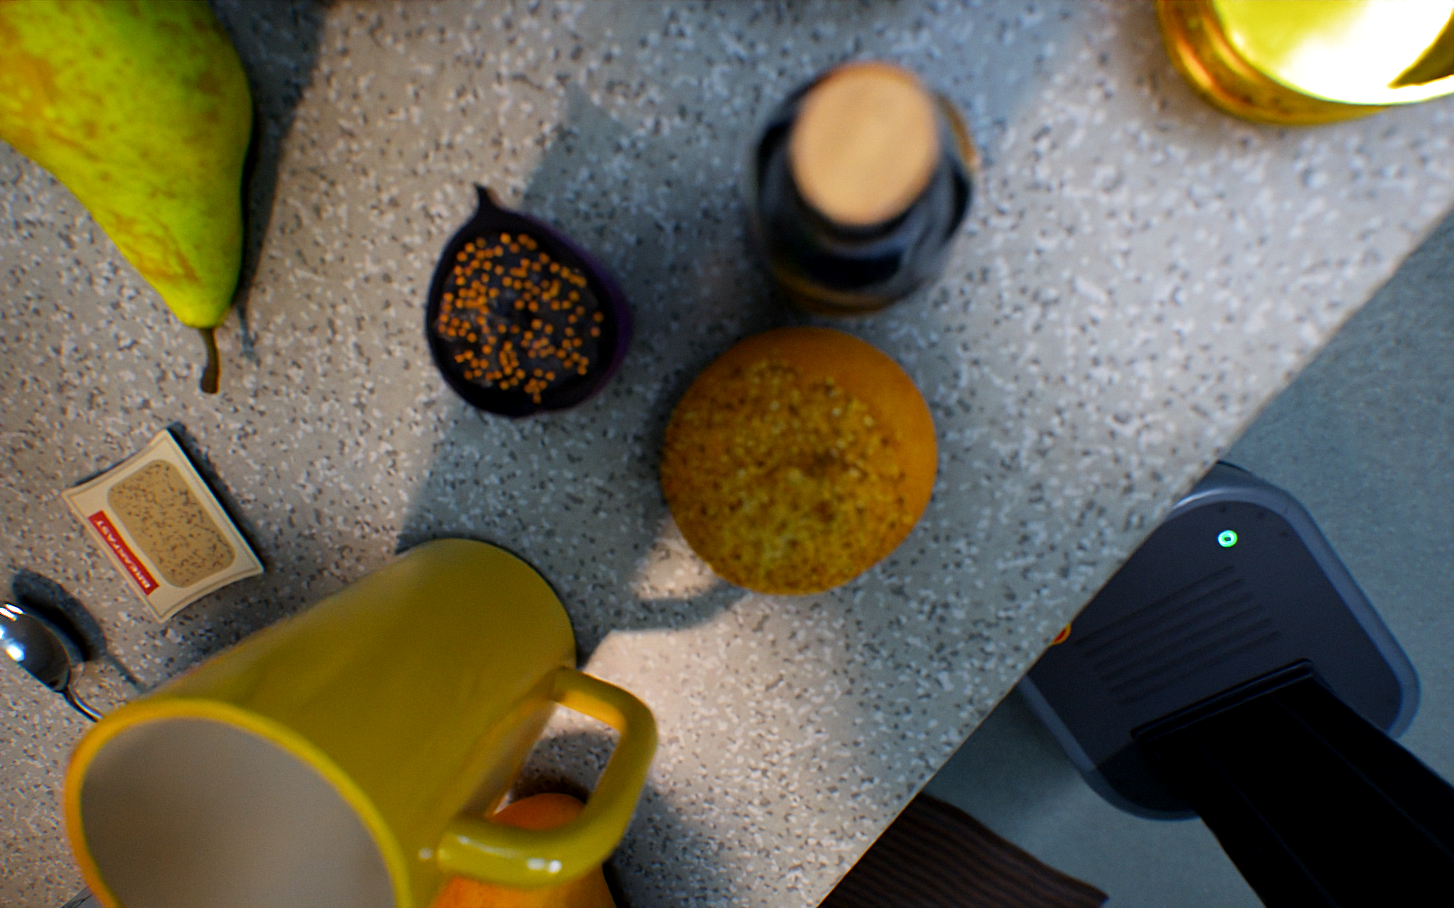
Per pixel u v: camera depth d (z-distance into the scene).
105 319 0.212
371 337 0.197
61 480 0.235
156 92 0.145
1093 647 0.853
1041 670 0.875
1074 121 0.150
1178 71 0.144
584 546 0.205
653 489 0.195
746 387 0.152
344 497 0.216
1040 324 0.163
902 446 0.151
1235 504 0.771
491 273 0.155
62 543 0.244
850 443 0.147
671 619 0.207
